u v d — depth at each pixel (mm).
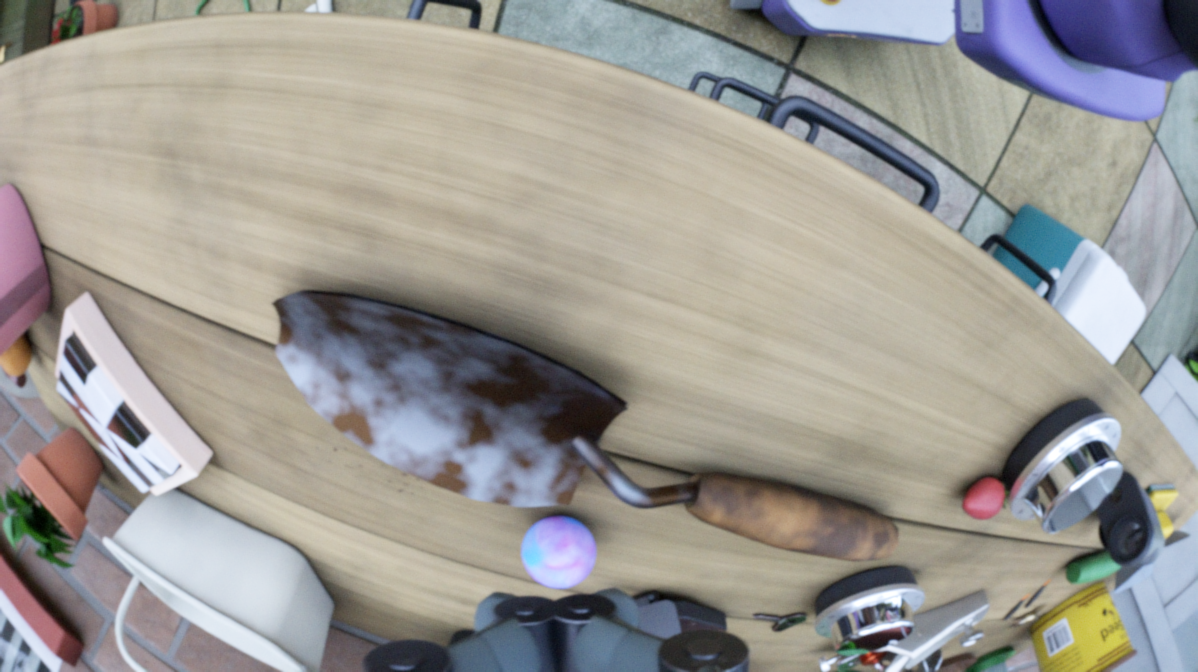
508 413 178
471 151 121
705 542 233
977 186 881
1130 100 193
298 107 110
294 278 149
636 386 170
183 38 87
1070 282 699
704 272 140
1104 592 316
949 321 142
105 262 144
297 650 272
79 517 243
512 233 136
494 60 104
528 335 159
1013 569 269
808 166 117
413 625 372
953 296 135
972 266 128
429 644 76
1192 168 584
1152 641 702
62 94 81
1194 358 970
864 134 225
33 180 105
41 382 235
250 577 255
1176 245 773
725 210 127
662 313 150
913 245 127
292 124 113
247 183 125
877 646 245
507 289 148
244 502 269
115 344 173
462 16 763
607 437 187
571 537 203
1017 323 138
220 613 221
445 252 141
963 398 163
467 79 108
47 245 135
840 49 750
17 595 151
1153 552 149
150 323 168
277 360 176
